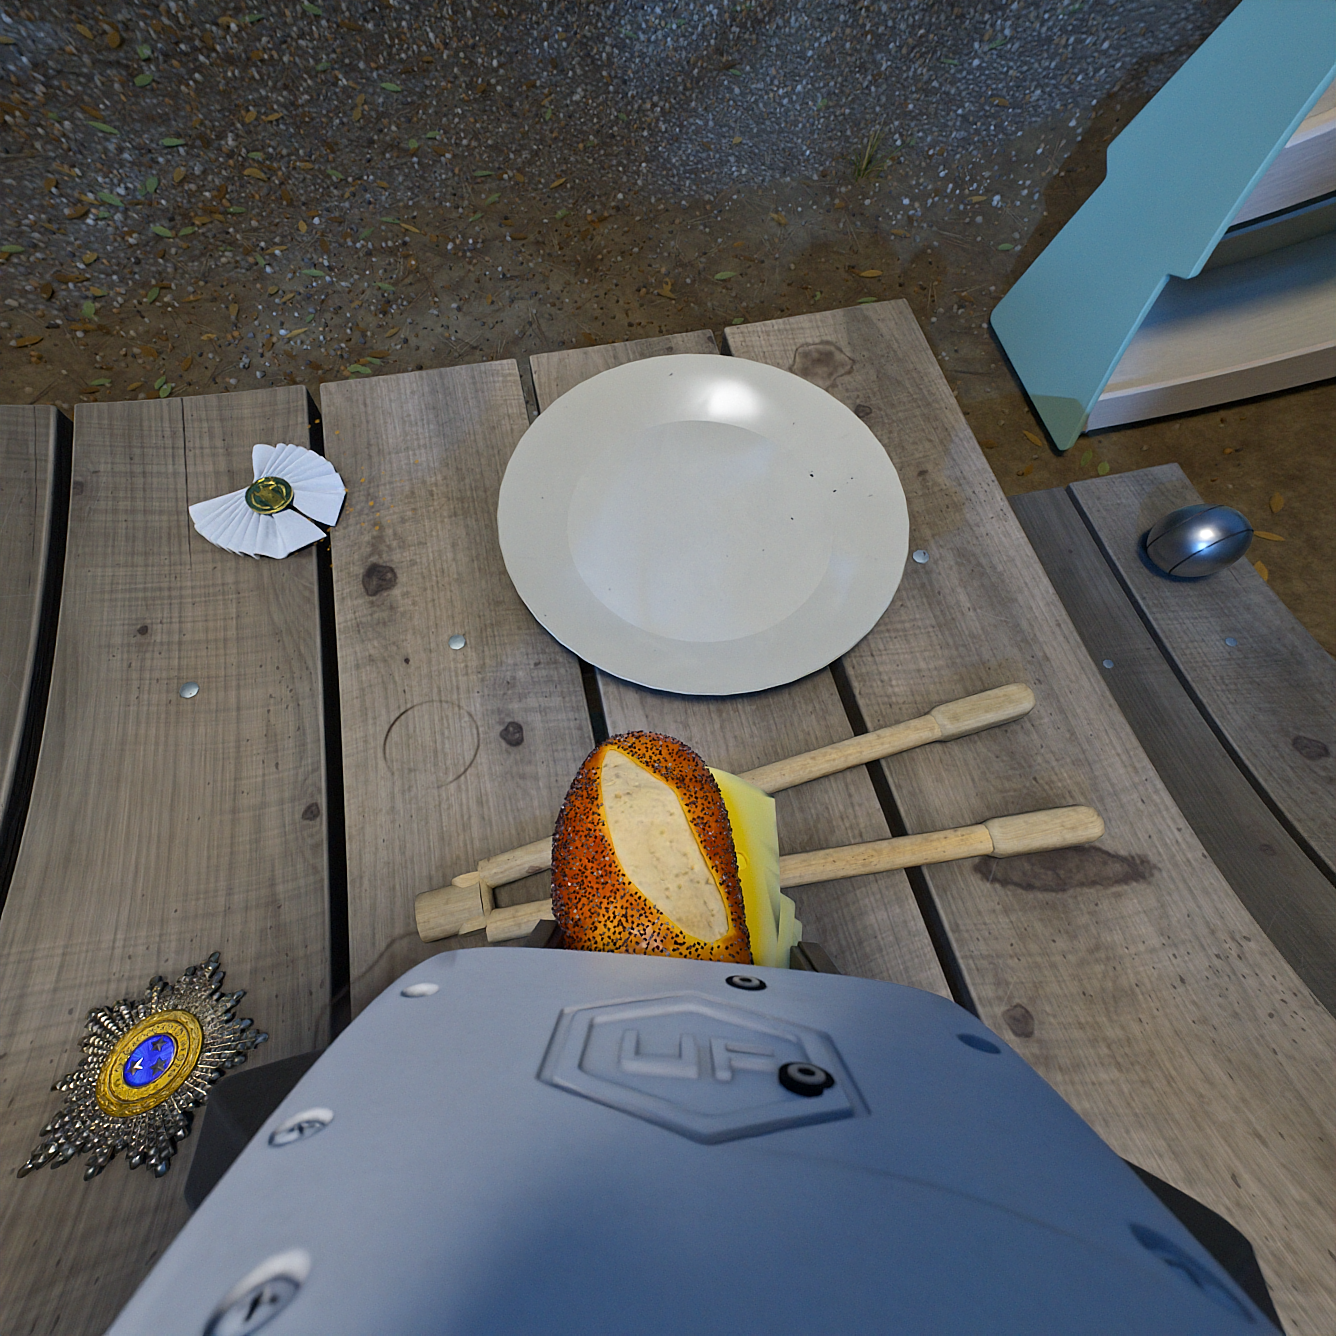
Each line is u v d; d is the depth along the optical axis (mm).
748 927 207
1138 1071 353
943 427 510
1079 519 846
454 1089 84
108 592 445
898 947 370
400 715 415
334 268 1624
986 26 1963
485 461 492
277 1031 351
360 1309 58
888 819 416
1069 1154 87
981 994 362
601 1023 105
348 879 379
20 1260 327
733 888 203
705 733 414
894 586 432
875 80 1911
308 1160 74
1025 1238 71
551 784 400
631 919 189
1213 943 376
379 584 451
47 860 383
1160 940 375
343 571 455
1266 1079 356
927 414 515
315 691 421
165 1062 337
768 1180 70
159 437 494
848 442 483
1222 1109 350
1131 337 1243
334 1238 64
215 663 428
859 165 1787
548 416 483
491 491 482
